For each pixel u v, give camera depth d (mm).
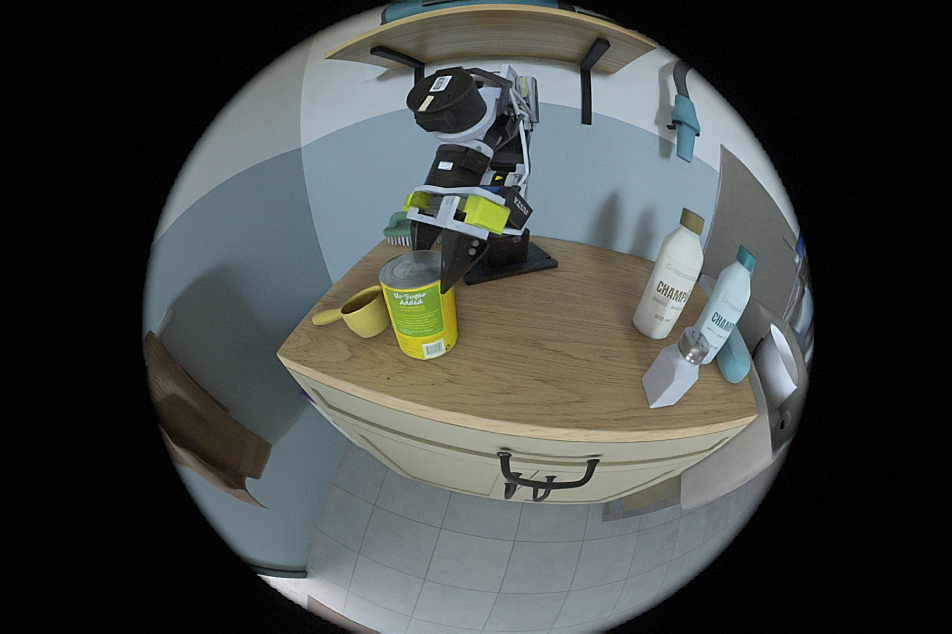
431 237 278
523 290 381
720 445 228
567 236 534
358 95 327
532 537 660
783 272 223
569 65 223
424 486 848
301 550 399
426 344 265
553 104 317
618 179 399
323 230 651
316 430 750
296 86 219
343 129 404
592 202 458
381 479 851
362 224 618
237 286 380
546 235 546
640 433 201
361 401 279
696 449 253
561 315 338
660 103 204
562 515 724
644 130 285
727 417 176
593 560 508
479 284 393
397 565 529
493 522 728
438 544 641
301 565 325
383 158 471
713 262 412
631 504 574
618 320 330
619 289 391
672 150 286
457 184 198
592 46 107
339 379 256
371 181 520
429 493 824
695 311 351
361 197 557
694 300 379
